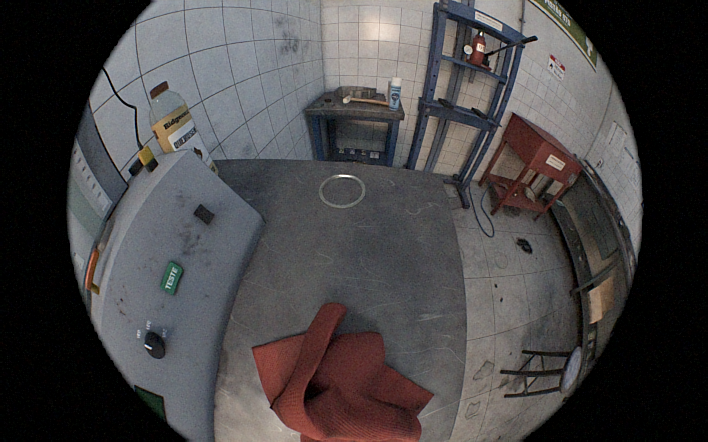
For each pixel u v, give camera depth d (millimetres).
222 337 113
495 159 1297
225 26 205
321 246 199
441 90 1046
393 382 100
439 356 114
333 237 207
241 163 315
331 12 674
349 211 233
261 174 287
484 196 1501
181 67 162
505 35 375
